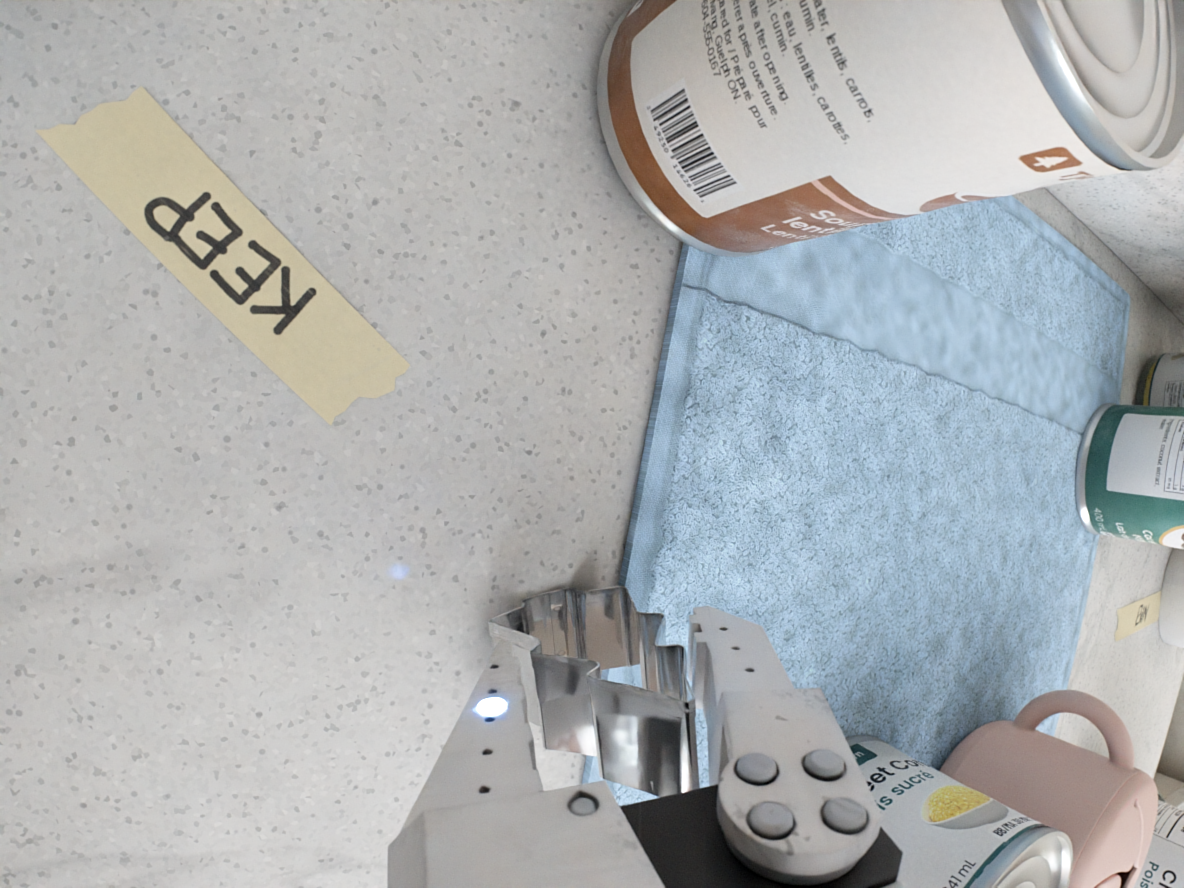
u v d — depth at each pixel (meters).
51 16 0.111
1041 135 0.094
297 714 0.152
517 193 0.167
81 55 0.115
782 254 0.206
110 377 0.127
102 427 0.127
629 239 0.184
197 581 0.139
